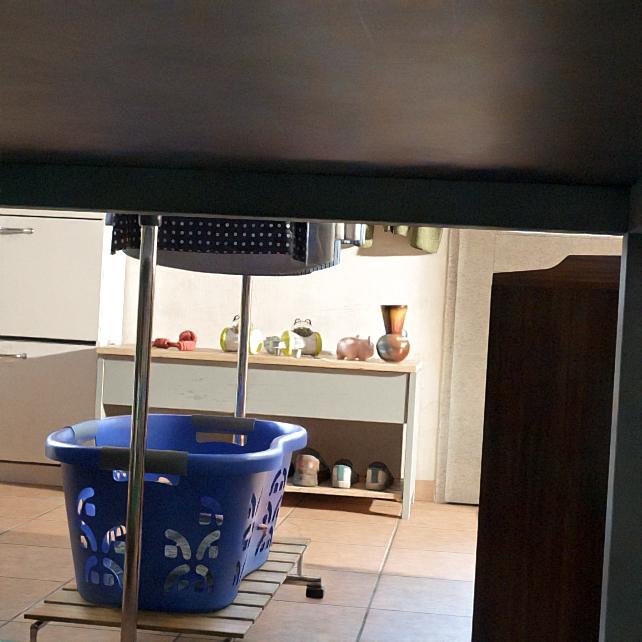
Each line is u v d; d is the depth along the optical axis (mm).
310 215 1289
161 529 1856
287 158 1166
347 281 3982
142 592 1880
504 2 542
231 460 1832
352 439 3984
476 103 806
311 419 4000
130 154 1204
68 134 1077
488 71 698
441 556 3079
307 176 1289
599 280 1714
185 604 1879
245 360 2590
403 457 3963
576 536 1728
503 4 546
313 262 2327
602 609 1281
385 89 773
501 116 853
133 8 592
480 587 1829
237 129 988
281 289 4010
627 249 1245
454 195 1268
